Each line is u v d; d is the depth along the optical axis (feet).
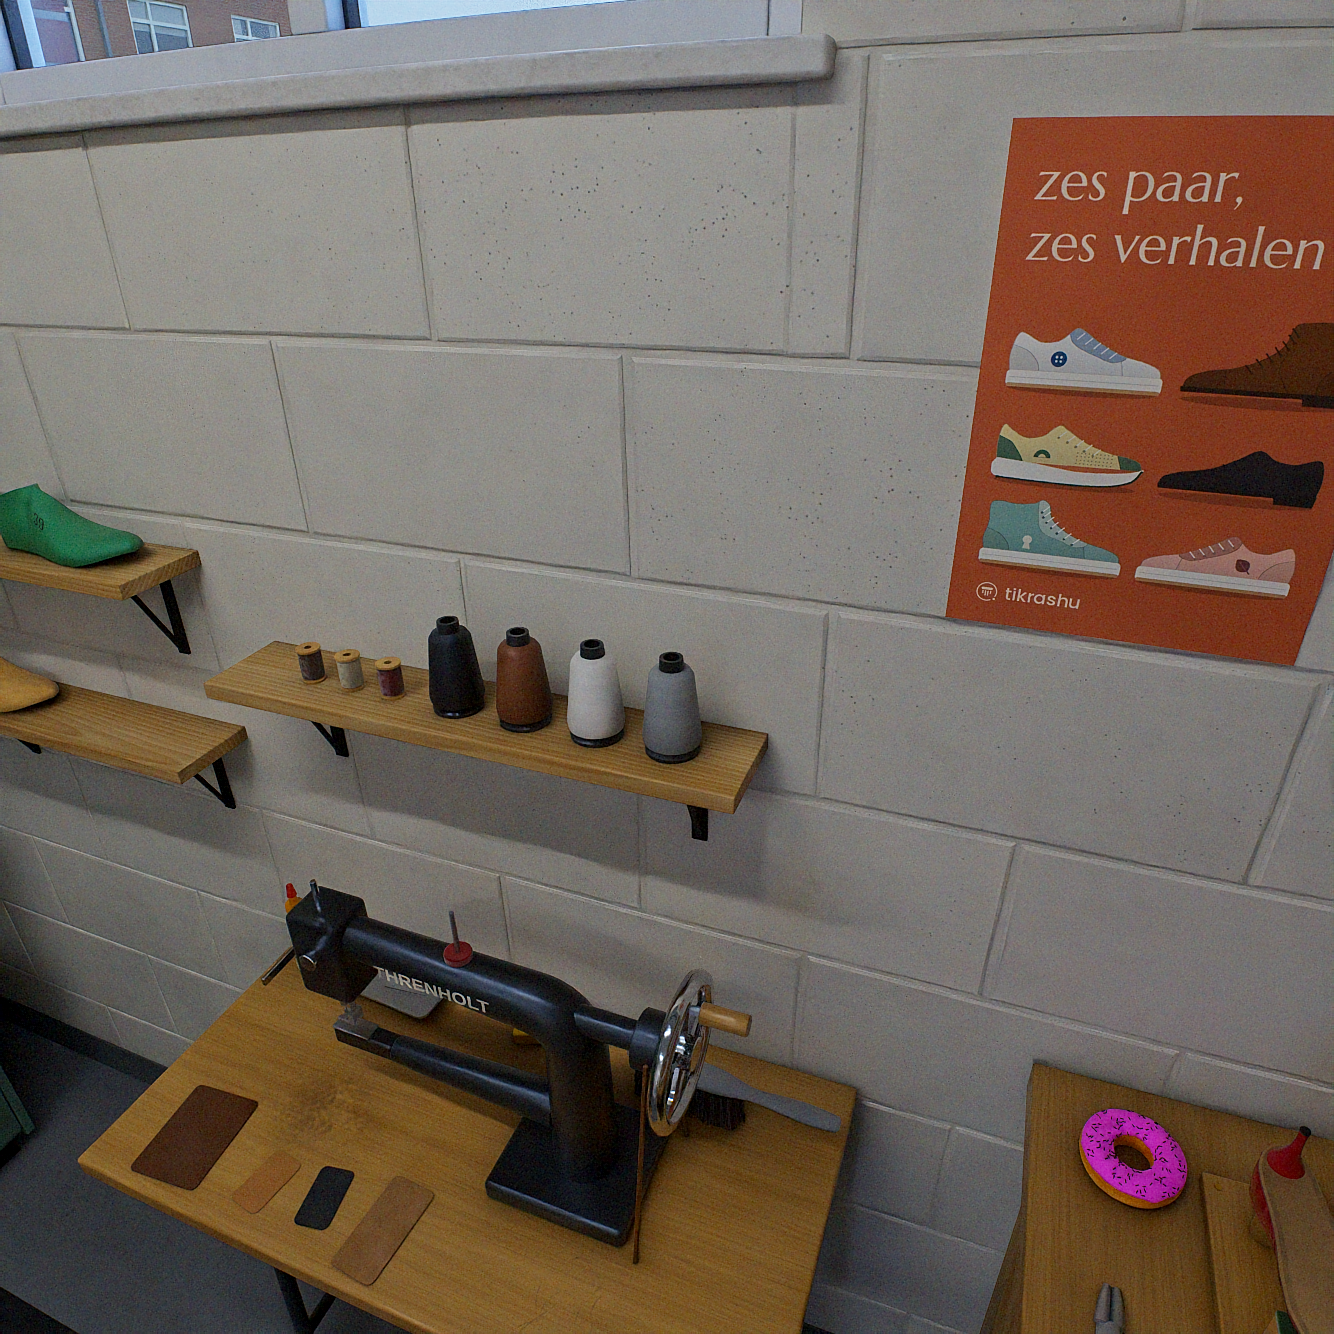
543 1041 3.144
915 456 2.685
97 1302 5.392
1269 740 2.674
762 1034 4.052
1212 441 2.373
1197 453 2.399
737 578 3.081
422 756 4.041
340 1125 3.781
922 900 3.403
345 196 2.967
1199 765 2.786
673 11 2.625
